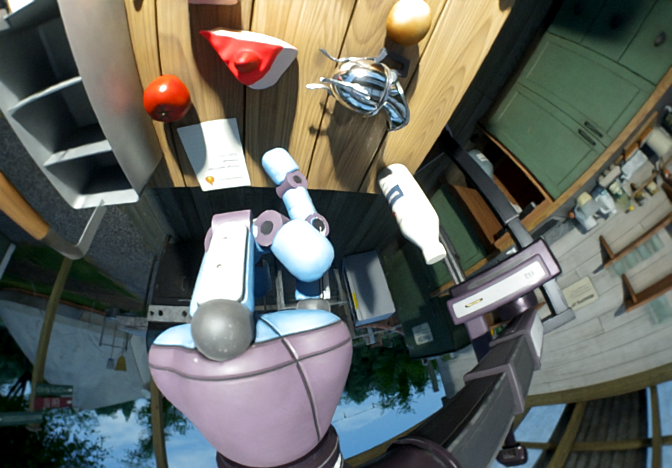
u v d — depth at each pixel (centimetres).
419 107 30.2
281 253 8.0
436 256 30.5
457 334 162.3
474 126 126.9
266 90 24.6
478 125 122.7
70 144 15.0
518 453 27.8
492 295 49.1
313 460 5.2
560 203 70.8
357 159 38.3
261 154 33.5
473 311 51.9
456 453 8.8
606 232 66.4
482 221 146.1
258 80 19.0
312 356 5.7
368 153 37.5
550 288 50.5
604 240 65.1
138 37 13.1
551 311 50.9
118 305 301.8
